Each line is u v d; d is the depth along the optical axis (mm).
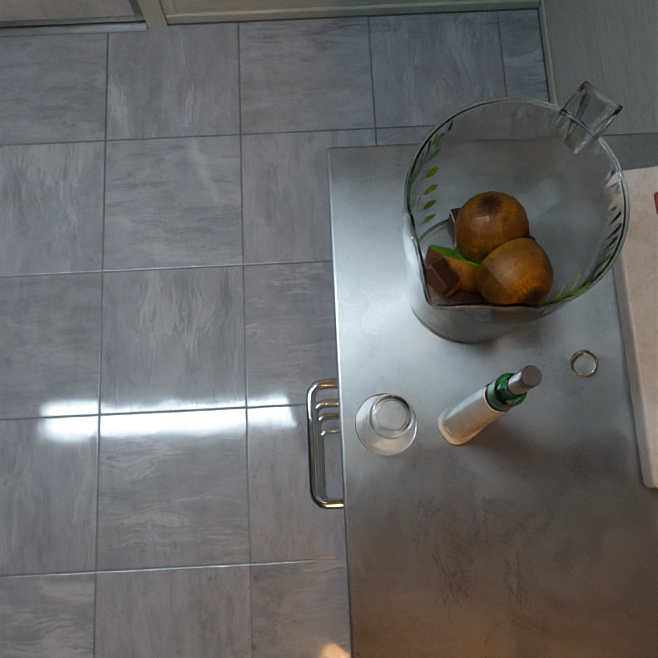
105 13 1648
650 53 1158
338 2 1655
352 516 553
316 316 1536
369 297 591
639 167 616
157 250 1568
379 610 539
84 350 1520
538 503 555
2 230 1578
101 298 1544
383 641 534
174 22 1682
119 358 1516
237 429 1483
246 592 1414
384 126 1632
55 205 1591
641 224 577
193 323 1532
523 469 561
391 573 544
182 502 1452
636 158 618
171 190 1598
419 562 546
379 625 536
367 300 591
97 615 1405
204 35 1683
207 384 1504
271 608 1408
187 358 1516
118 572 1422
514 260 507
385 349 582
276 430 1483
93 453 1473
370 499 556
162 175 1606
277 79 1658
